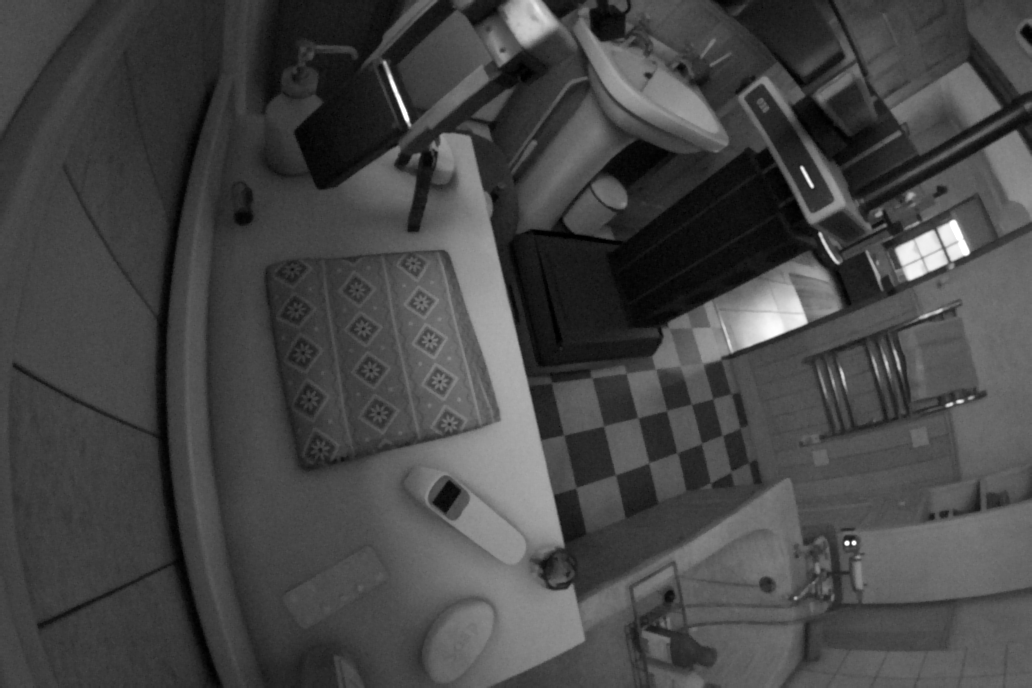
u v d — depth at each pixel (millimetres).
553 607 412
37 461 81
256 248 368
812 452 1722
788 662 941
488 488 421
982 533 705
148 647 128
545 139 1510
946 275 1086
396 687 310
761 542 1108
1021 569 523
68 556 87
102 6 70
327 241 410
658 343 1477
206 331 314
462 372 434
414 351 416
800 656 980
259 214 378
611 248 1467
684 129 980
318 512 333
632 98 881
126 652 104
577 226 1719
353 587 325
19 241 65
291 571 304
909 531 971
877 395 1425
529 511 435
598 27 247
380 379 391
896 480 1334
